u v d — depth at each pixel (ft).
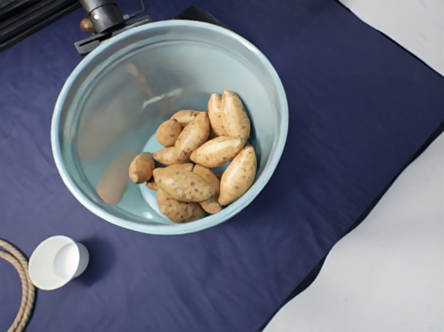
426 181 1.529
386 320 0.886
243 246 1.826
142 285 1.731
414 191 1.561
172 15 2.566
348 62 2.391
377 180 2.003
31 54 2.384
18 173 1.990
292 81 2.311
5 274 1.744
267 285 1.741
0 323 1.646
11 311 1.669
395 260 1.064
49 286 1.570
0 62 2.349
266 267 1.780
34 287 1.701
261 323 1.663
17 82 2.277
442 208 1.169
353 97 2.261
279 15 2.581
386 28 2.471
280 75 2.331
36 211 1.892
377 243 1.314
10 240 1.820
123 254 1.798
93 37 1.625
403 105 2.239
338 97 2.259
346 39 2.485
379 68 2.371
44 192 1.941
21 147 2.065
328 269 1.657
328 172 2.022
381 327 0.877
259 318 1.672
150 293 1.715
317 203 1.937
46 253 1.699
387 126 2.166
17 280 1.732
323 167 2.036
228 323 1.661
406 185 1.741
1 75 2.300
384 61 2.400
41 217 1.877
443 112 2.219
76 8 2.574
